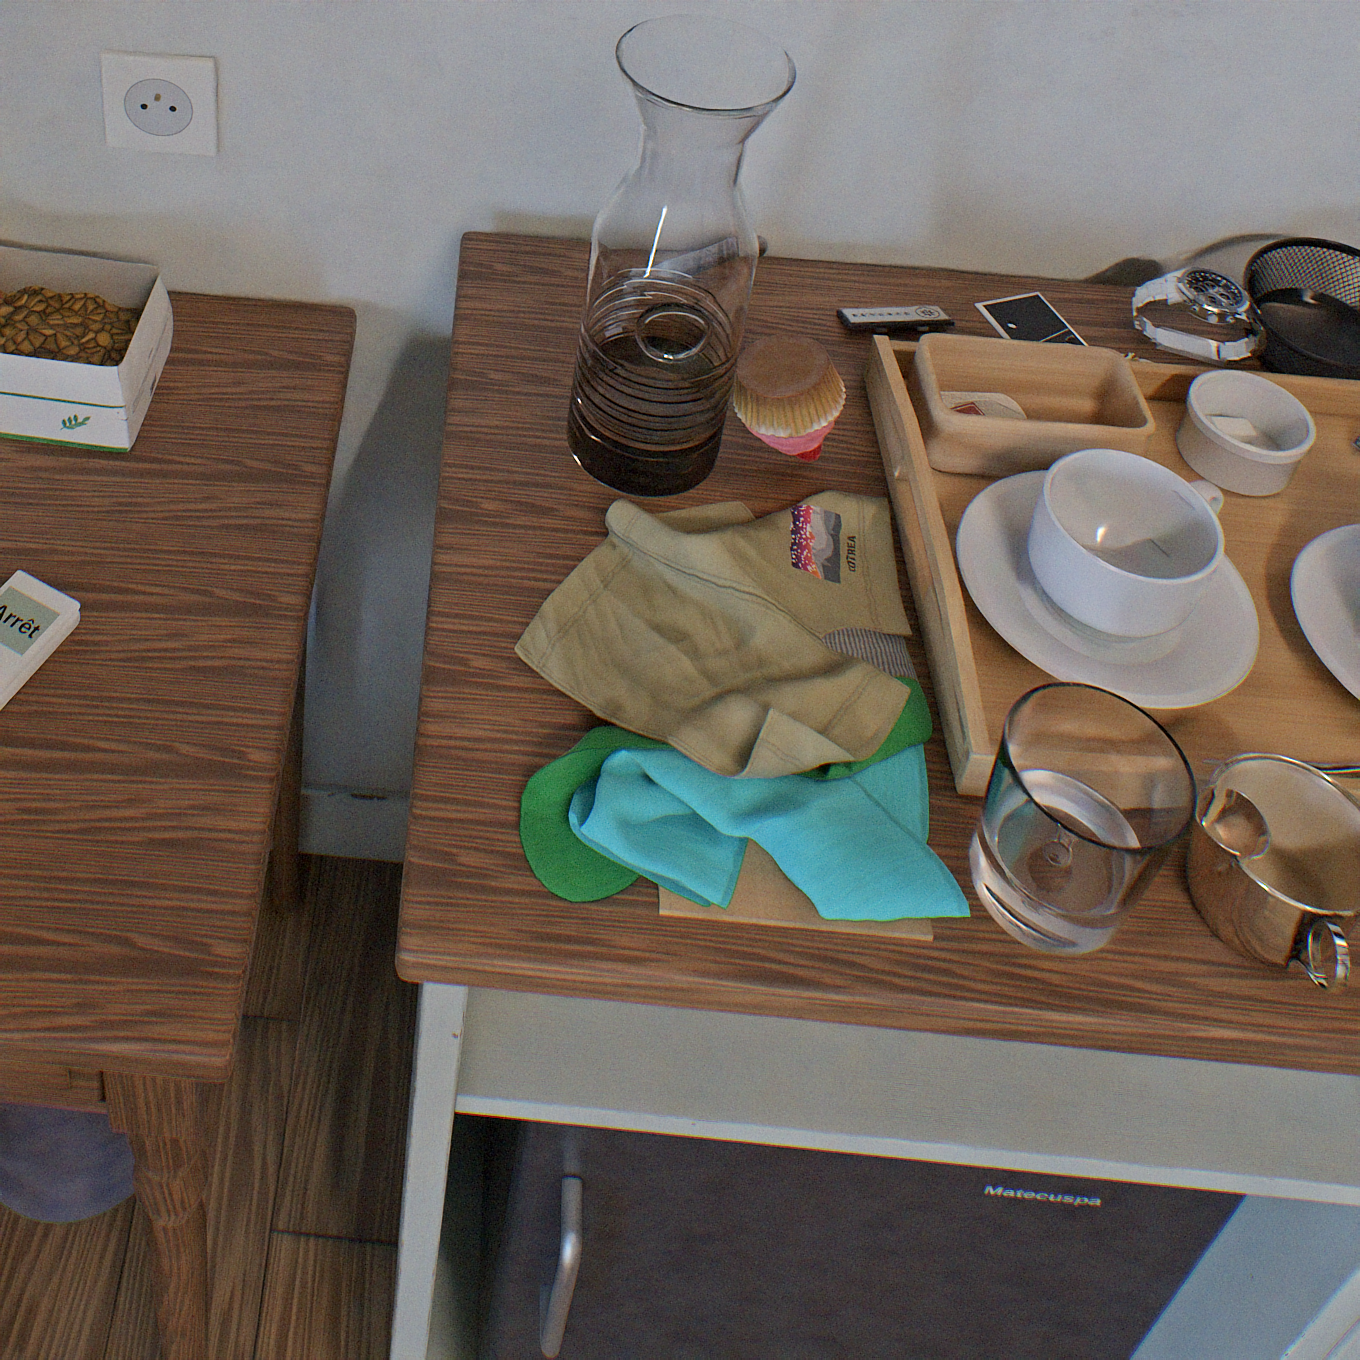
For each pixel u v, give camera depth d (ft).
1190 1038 2.306
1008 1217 2.949
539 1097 2.685
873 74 3.600
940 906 2.389
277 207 3.930
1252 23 3.461
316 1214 4.477
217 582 3.282
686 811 2.509
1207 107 3.583
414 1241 2.961
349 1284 4.341
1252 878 2.302
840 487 3.154
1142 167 3.682
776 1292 3.189
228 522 3.416
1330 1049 2.299
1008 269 3.869
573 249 3.742
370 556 4.595
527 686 2.734
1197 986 2.357
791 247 3.881
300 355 3.861
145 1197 3.020
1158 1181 2.665
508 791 2.567
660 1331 3.328
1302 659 2.829
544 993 2.365
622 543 2.984
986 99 3.614
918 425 3.082
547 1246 3.153
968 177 3.733
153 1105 2.770
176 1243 3.125
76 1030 2.534
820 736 2.545
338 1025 4.907
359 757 5.116
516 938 2.367
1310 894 2.482
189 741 2.973
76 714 3.009
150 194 3.937
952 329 3.569
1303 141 3.613
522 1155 3.003
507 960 2.343
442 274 4.007
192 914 2.699
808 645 2.772
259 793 2.892
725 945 2.374
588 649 2.786
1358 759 2.663
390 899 5.249
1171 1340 3.388
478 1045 2.750
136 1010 2.564
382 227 3.940
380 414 4.286
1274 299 3.636
